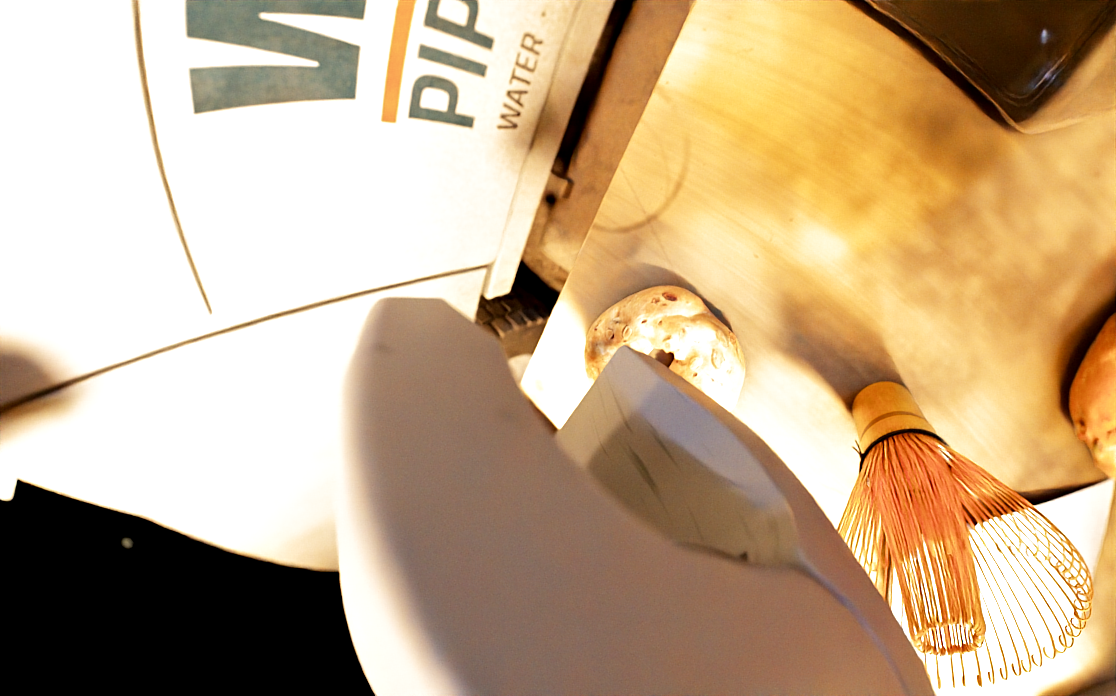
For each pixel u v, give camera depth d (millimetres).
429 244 424
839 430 124
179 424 272
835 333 116
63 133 79
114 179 120
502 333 811
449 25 238
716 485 64
